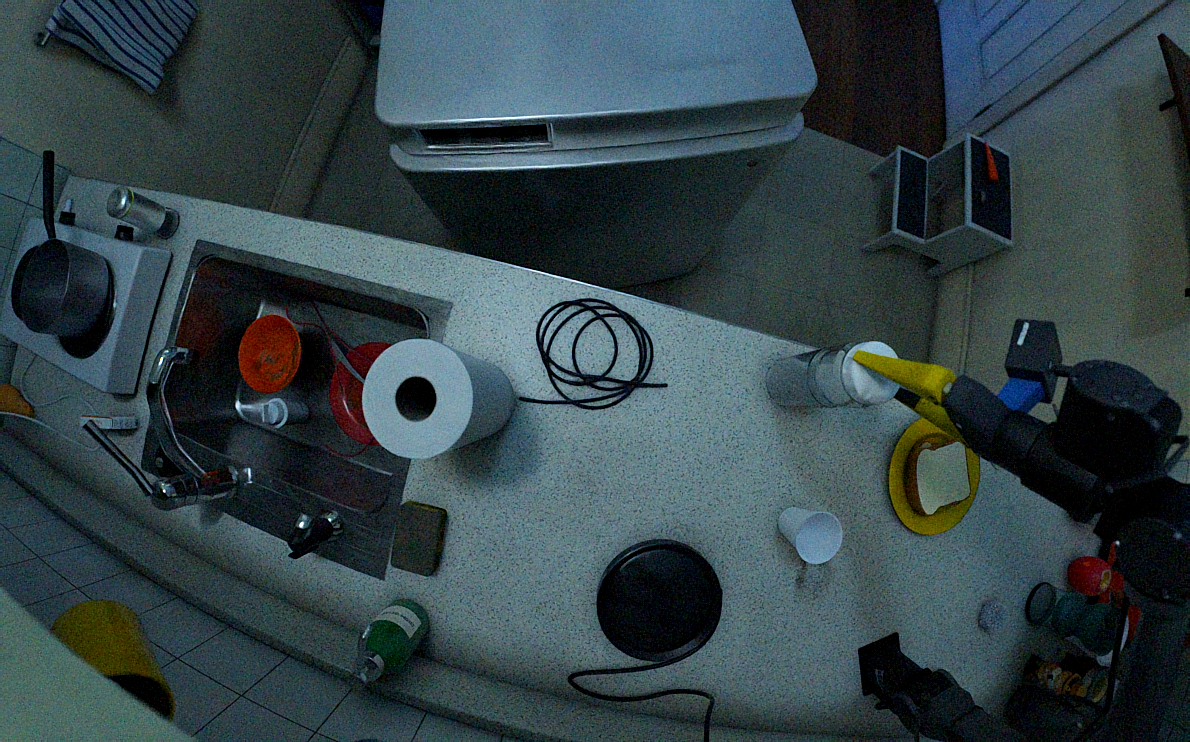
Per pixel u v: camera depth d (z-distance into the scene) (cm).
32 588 35.2
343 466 75.6
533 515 60.5
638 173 72.2
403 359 39.4
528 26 61.0
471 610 59.2
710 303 155.6
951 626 58.3
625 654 58.6
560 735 49.4
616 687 58.1
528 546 60.1
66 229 57.4
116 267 56.6
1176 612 14.2
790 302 155.6
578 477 61.0
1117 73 76.5
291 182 145.1
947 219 154.7
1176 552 14.1
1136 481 17.3
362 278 63.7
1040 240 107.4
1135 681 16.4
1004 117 124.7
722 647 58.6
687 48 60.6
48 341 55.4
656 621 57.6
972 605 58.6
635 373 62.3
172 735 9.6
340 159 161.4
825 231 158.2
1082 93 90.0
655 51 60.5
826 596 59.2
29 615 10.2
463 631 58.9
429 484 60.9
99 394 62.0
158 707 21.3
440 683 53.6
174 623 45.0
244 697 39.5
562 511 60.6
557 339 62.8
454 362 39.4
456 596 59.4
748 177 80.8
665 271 141.6
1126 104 74.8
